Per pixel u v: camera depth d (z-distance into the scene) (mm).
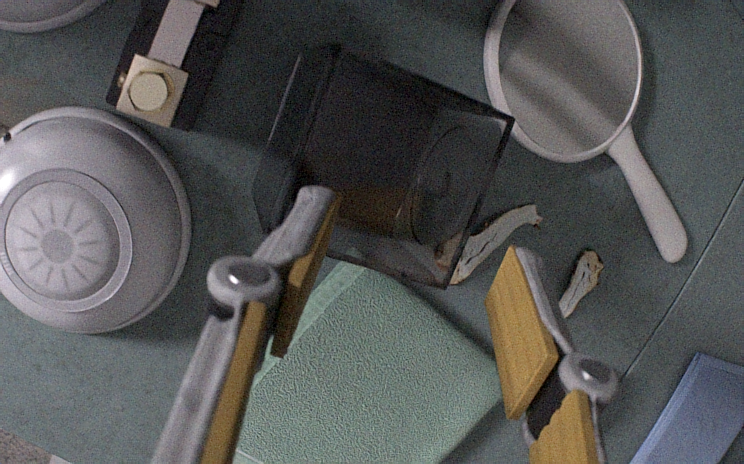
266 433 304
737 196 342
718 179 332
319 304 286
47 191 216
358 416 312
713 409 404
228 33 230
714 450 425
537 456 114
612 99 282
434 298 307
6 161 217
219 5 226
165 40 211
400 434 323
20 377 272
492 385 320
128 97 212
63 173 217
